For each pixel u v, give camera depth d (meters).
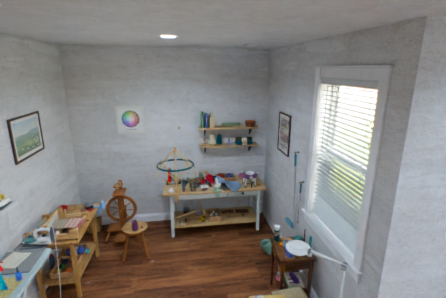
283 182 3.979
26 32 2.577
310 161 3.065
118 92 4.181
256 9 1.461
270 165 4.549
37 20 1.895
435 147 1.822
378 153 2.009
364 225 2.174
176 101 4.348
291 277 3.188
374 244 2.095
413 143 1.787
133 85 4.190
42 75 3.417
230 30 2.277
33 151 3.119
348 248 2.478
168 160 4.169
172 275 3.526
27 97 3.066
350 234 2.458
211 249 4.040
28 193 3.015
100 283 3.385
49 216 3.237
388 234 1.946
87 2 1.347
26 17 1.784
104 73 4.085
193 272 3.581
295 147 3.511
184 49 4.177
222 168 4.750
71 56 3.962
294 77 3.467
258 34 2.522
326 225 2.850
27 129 3.015
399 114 1.812
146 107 4.299
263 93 4.536
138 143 4.418
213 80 4.358
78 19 1.834
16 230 2.778
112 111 4.235
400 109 1.802
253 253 3.960
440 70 1.687
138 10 1.521
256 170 4.860
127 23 1.975
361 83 2.195
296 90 3.421
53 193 3.588
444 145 1.829
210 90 4.389
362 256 2.226
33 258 2.395
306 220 3.222
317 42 2.859
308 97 3.104
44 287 3.094
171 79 4.255
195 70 4.277
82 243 3.782
